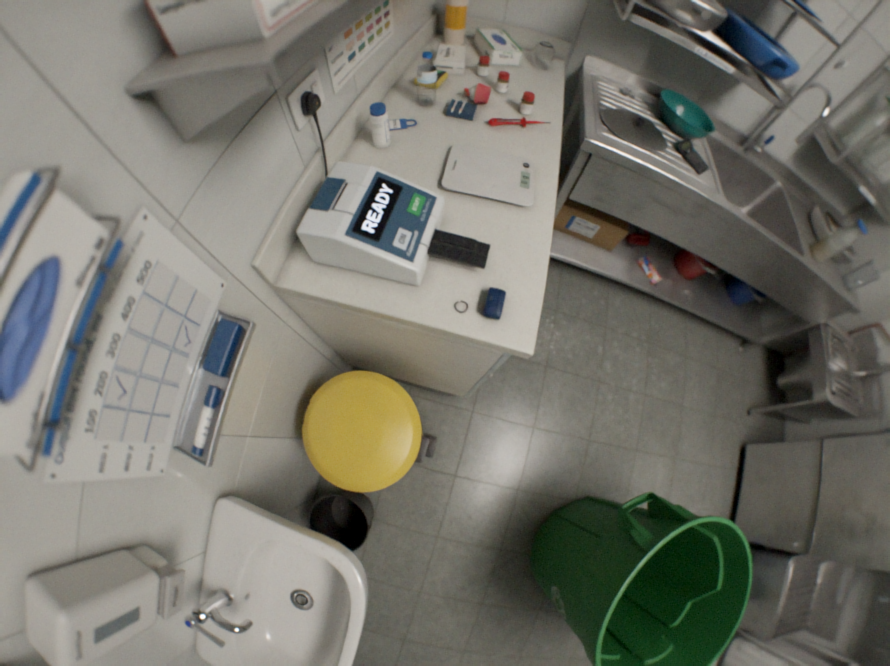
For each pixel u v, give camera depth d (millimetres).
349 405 865
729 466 1431
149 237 301
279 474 934
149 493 378
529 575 1288
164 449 406
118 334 289
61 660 113
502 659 1157
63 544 202
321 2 209
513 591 1265
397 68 811
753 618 891
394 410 875
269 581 644
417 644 1175
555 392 1520
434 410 1480
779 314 1348
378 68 732
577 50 908
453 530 1342
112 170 216
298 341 884
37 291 139
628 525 799
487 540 1333
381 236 571
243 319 498
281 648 584
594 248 1513
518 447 1449
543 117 825
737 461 1439
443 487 1393
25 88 86
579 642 1178
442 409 1482
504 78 791
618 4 593
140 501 356
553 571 1013
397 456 846
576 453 1447
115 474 299
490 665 1146
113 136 198
